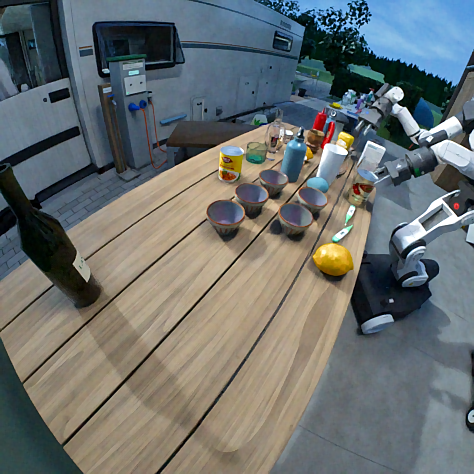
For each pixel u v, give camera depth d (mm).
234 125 2005
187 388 302
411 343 1083
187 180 695
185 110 2681
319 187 681
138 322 368
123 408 262
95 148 1908
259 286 453
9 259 1169
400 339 1105
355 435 741
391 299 1121
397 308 1079
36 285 375
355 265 518
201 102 2827
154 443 234
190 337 363
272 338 377
